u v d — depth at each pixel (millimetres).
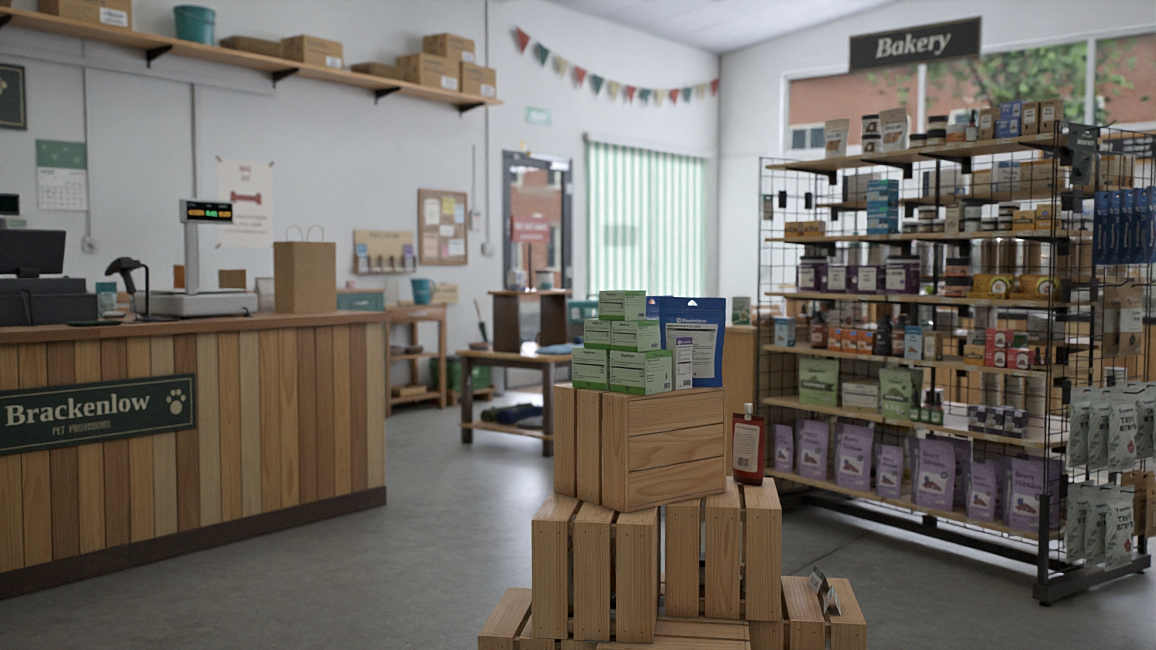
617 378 2403
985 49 9667
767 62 11086
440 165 8115
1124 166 3594
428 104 7989
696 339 2505
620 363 2395
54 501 3504
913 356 3765
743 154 11315
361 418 4556
